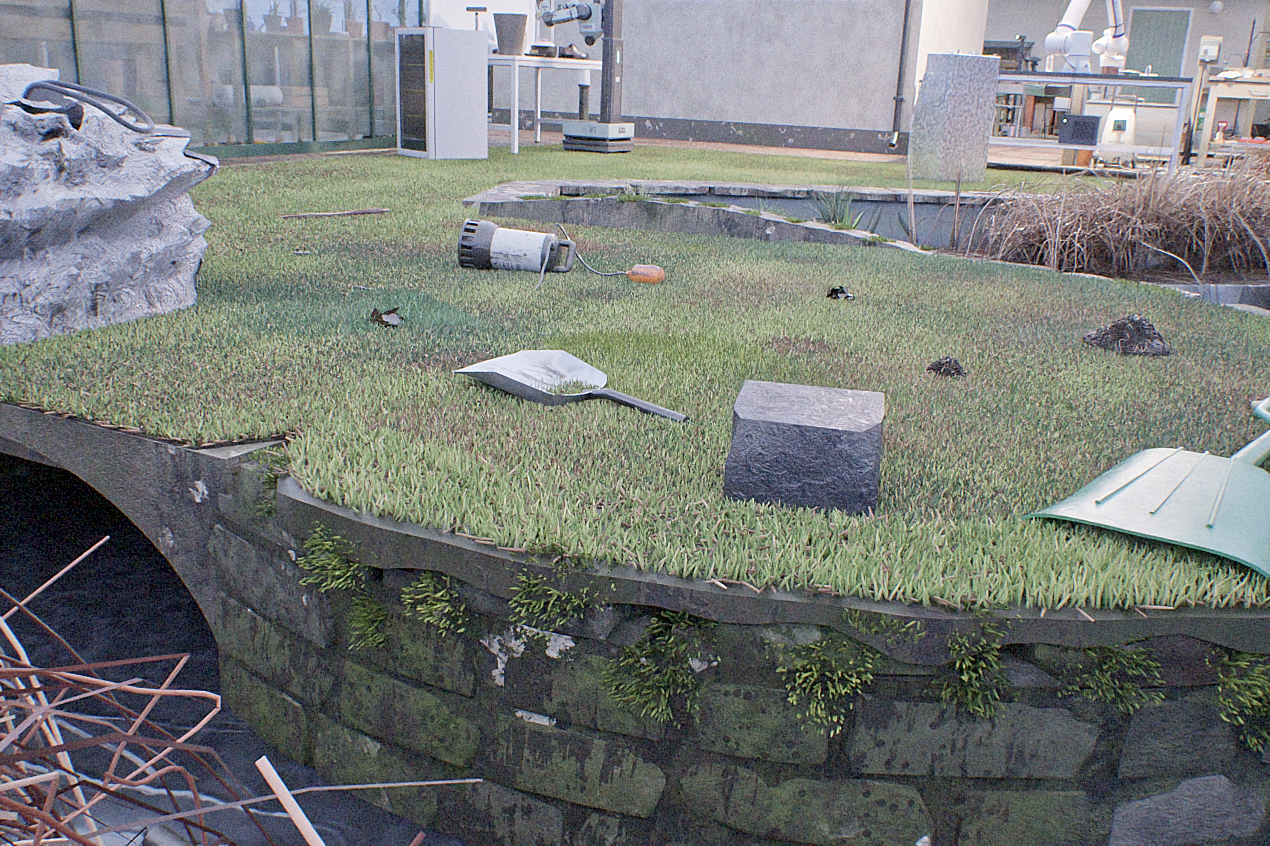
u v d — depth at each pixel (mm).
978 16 12259
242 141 7235
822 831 1378
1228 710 1305
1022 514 1546
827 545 1364
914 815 1358
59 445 1876
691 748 1388
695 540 1371
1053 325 2841
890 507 1554
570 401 1984
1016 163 9845
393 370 2176
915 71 9995
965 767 1336
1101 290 3365
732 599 1293
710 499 1573
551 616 1339
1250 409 2141
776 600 1286
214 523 1749
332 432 1738
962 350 2531
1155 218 5483
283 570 1622
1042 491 1647
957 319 2852
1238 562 1355
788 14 10367
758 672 1337
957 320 2852
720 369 2238
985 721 1320
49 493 2694
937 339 2646
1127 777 1350
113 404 1889
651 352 2359
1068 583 1284
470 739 1497
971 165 7446
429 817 1575
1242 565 1354
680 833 1428
